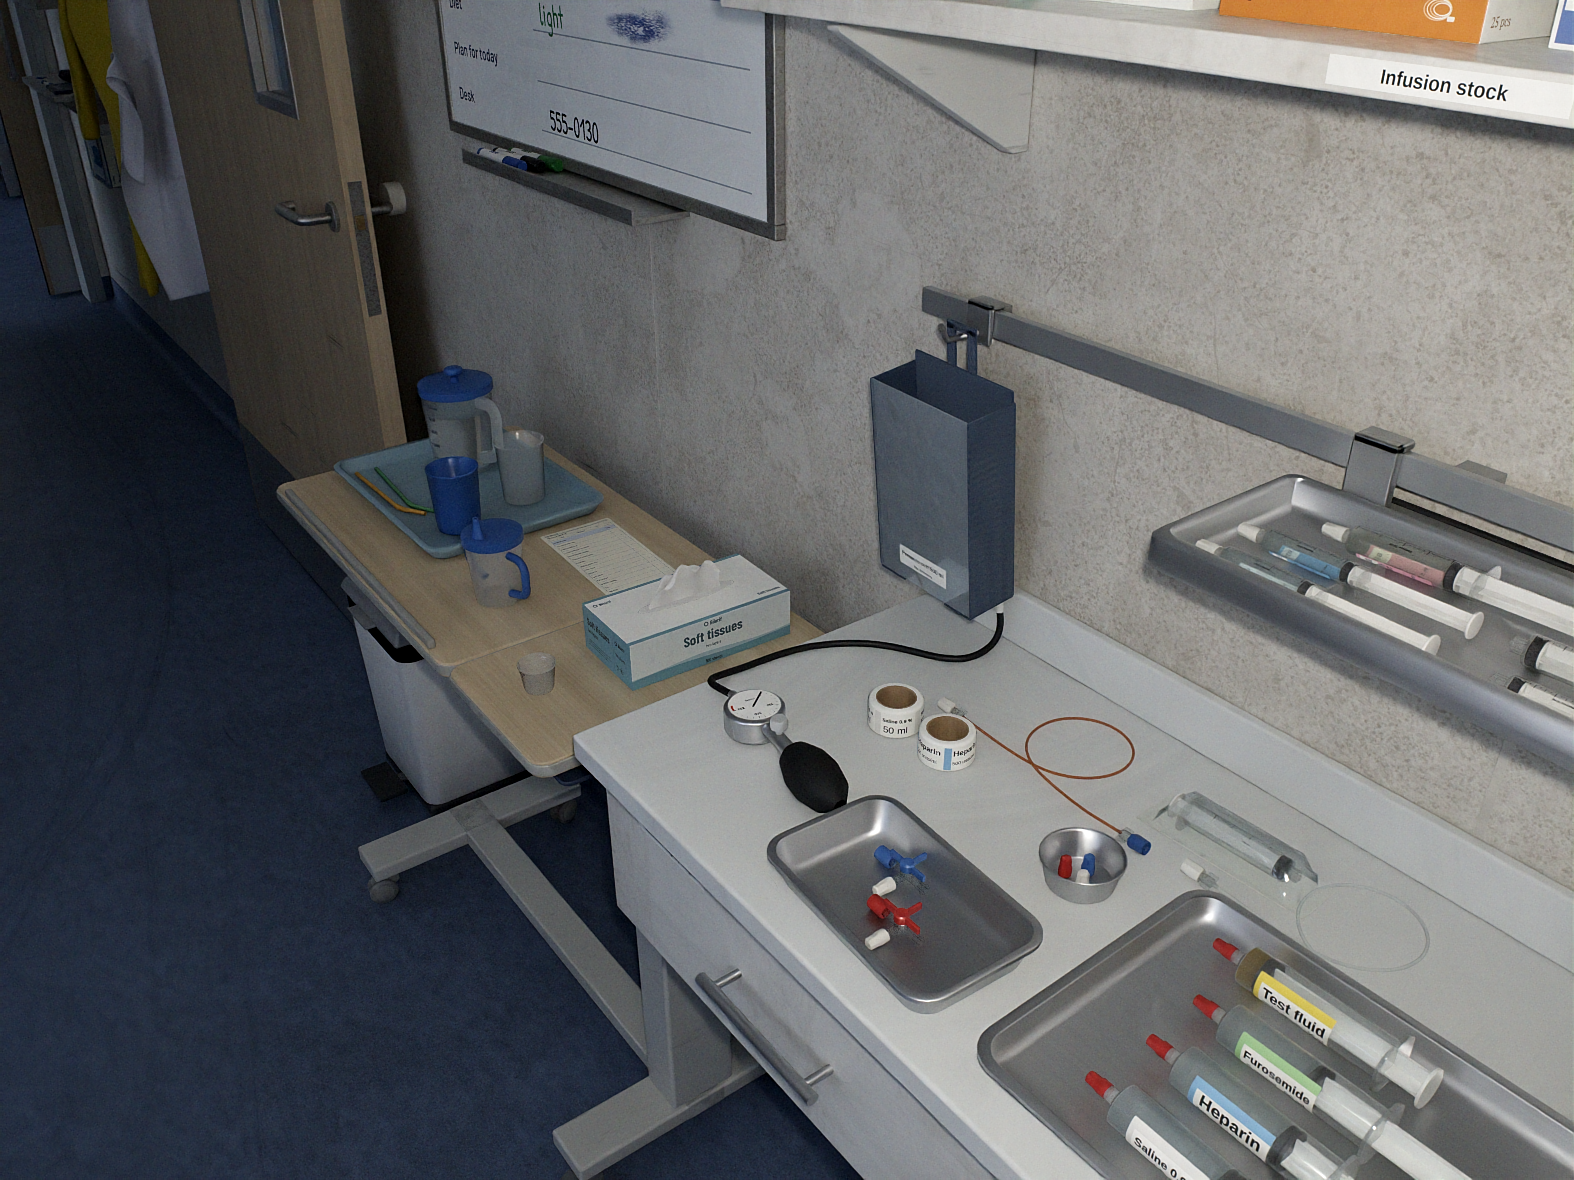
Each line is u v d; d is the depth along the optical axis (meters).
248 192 2.698
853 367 1.447
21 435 4.125
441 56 2.044
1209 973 0.941
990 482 1.196
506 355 2.226
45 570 3.326
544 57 1.781
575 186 1.745
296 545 3.302
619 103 1.658
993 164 1.186
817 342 1.488
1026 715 1.233
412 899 2.264
